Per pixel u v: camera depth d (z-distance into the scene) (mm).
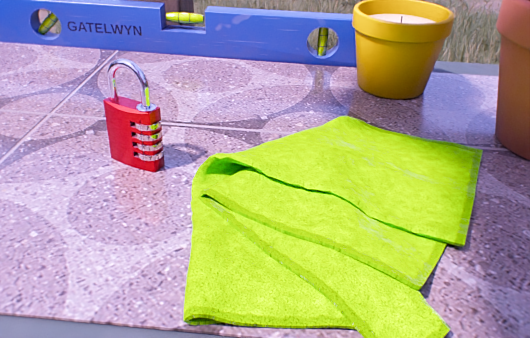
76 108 465
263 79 538
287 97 502
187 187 366
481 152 417
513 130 413
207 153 406
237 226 315
